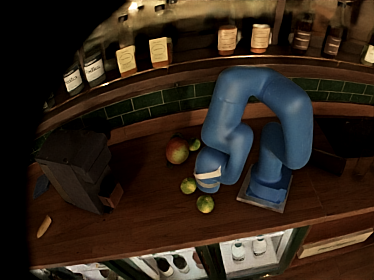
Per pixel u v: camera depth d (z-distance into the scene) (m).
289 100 0.424
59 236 0.637
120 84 0.550
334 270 1.716
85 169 0.491
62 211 0.695
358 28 0.769
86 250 0.646
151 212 0.775
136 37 0.556
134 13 0.458
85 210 0.724
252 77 0.419
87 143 0.514
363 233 1.585
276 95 0.433
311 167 0.987
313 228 1.311
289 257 1.318
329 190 0.936
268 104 0.462
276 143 0.628
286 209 0.861
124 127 0.876
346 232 1.327
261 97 0.466
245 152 0.523
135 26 0.512
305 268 1.697
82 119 0.728
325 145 1.076
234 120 0.473
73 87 0.479
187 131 1.011
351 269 1.737
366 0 0.625
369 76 0.788
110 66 0.603
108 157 0.598
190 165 0.908
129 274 0.984
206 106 0.986
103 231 0.700
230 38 0.606
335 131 1.145
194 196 0.836
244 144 0.506
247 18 0.659
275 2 0.616
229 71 0.399
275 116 1.142
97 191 0.654
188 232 0.761
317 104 1.134
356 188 0.964
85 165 0.487
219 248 0.963
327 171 0.989
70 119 0.682
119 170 0.849
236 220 0.811
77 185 0.554
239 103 0.443
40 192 0.696
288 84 0.429
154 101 0.855
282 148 0.619
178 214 0.789
